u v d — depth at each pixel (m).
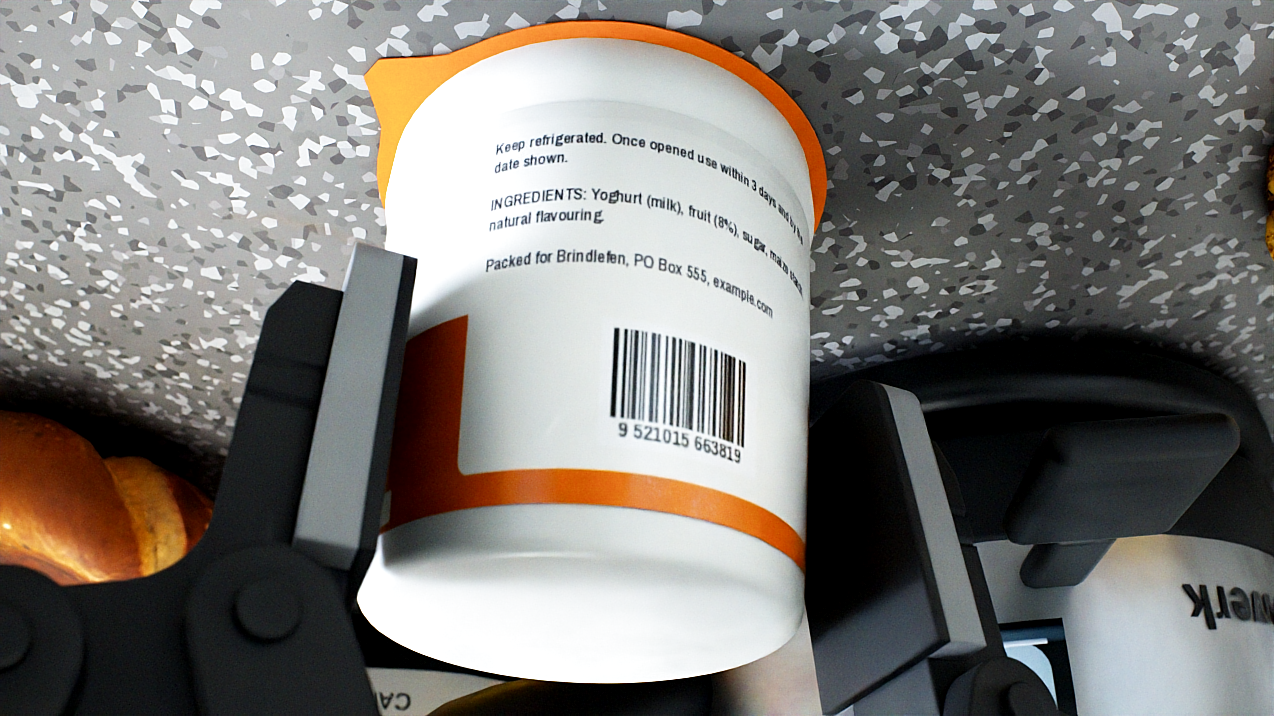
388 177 0.143
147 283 0.167
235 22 0.119
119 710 0.063
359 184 0.145
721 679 0.172
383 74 0.126
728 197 0.114
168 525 0.206
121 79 0.126
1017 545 0.153
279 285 0.167
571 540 0.089
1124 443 0.109
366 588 0.101
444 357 0.103
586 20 0.119
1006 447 0.162
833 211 0.148
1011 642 0.144
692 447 0.096
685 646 0.113
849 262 0.158
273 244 0.157
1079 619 0.144
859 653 0.106
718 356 0.103
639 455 0.094
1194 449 0.108
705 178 0.113
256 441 0.082
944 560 0.102
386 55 0.124
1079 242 0.151
